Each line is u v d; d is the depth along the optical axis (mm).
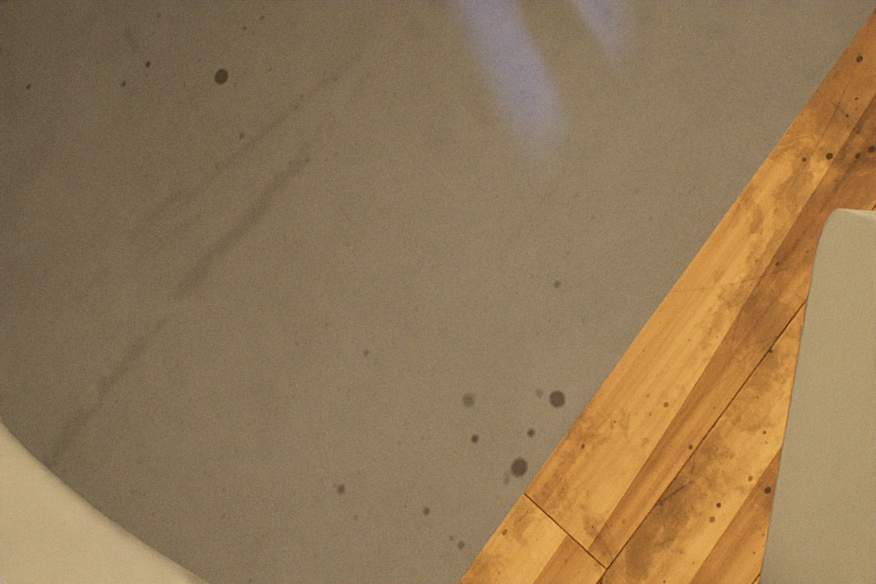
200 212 1933
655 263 1584
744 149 1568
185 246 1931
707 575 541
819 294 102
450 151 1758
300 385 1778
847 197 553
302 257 1828
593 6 1711
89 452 1920
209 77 1990
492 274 1684
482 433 1636
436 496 1644
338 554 1688
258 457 1781
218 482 1801
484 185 1721
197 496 1812
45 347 2010
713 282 571
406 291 1737
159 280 1938
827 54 1549
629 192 1623
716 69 1609
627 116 1650
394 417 1699
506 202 1700
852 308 95
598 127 1665
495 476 1613
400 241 1760
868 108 558
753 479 542
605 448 575
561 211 1660
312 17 1925
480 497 1616
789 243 559
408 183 1777
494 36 1771
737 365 557
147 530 1837
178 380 1876
